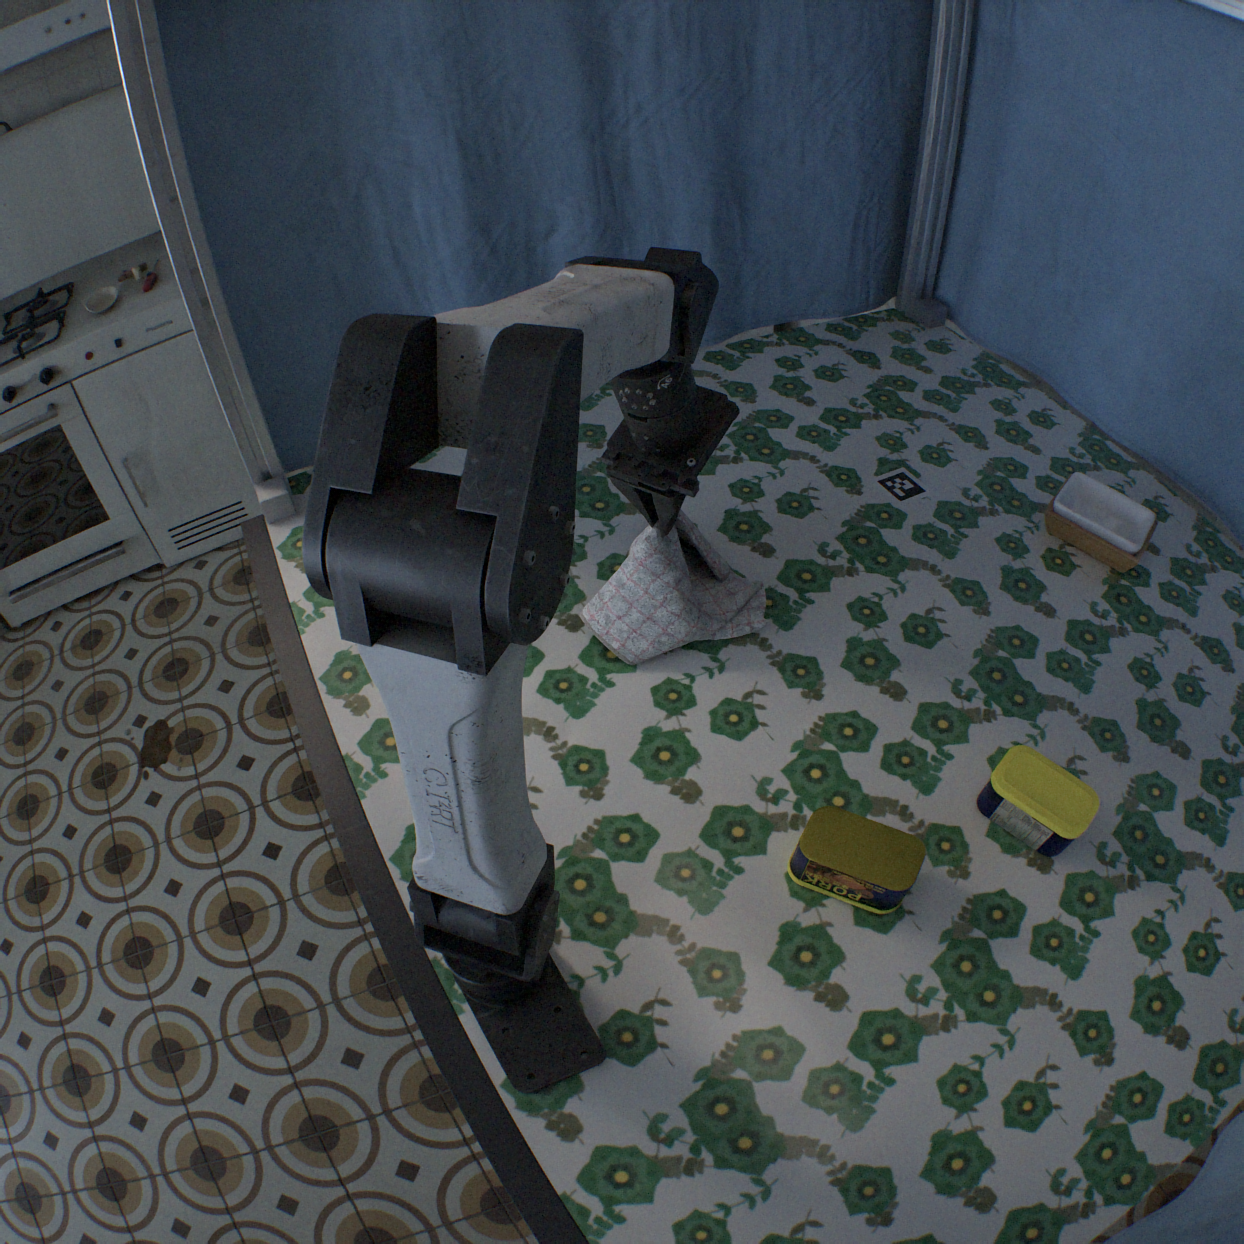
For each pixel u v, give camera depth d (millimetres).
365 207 771
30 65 1298
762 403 1022
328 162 712
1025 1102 467
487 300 910
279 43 580
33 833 1560
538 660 754
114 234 1797
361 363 291
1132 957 534
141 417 1771
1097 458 956
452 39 650
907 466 936
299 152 685
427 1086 1254
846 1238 412
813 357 1101
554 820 646
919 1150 453
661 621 724
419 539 294
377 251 818
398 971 561
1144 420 932
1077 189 850
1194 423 862
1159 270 793
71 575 1932
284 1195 1080
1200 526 871
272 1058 1269
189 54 536
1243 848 584
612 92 787
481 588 293
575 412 305
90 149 1567
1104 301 900
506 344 278
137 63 487
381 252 821
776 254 1066
